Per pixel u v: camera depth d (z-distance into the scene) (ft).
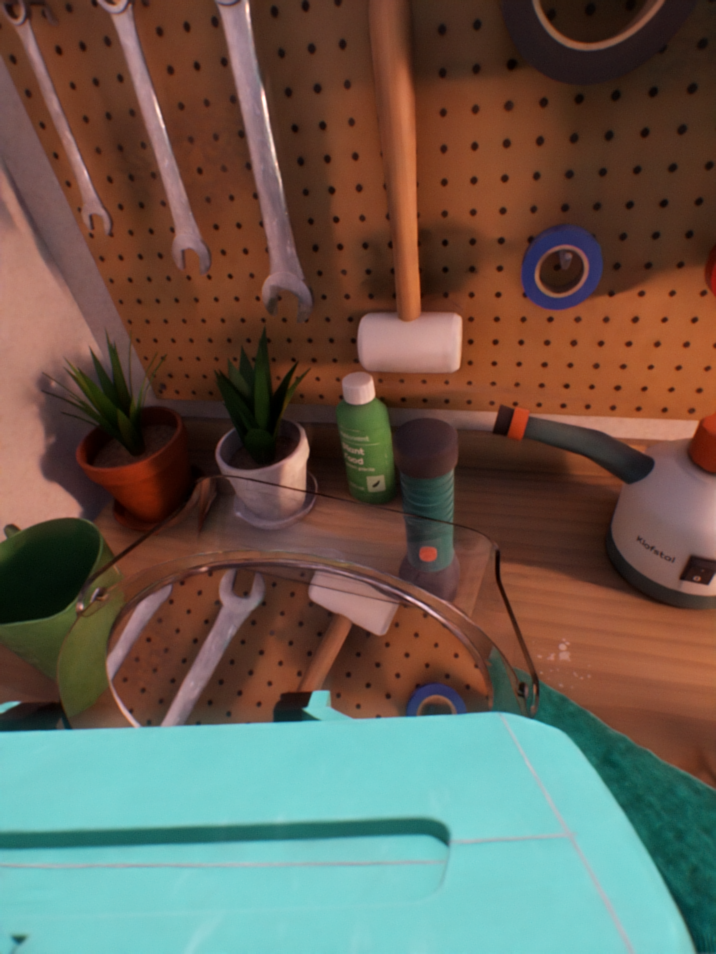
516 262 1.483
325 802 0.239
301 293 1.522
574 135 1.244
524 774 0.254
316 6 1.193
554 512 1.853
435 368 1.566
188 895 0.192
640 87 1.155
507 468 2.042
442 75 1.226
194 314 1.870
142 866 0.210
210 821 0.227
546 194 1.346
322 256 1.609
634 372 1.623
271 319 1.809
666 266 1.394
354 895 0.188
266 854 0.215
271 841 0.224
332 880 0.197
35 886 0.200
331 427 2.128
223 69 1.324
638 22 0.925
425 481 1.274
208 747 0.303
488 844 0.201
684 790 1.133
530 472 2.024
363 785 0.253
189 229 1.482
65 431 2.048
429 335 1.506
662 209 1.306
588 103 1.197
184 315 1.884
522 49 0.988
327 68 1.271
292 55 1.270
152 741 0.314
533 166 1.310
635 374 1.627
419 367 1.573
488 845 0.201
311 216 1.532
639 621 1.495
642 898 0.170
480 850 0.198
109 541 2.014
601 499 1.873
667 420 1.787
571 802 0.226
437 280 1.575
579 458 1.926
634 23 0.959
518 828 0.210
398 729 0.317
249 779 0.263
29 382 1.872
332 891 0.191
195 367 2.042
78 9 1.305
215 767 0.278
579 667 1.415
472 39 1.168
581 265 1.445
